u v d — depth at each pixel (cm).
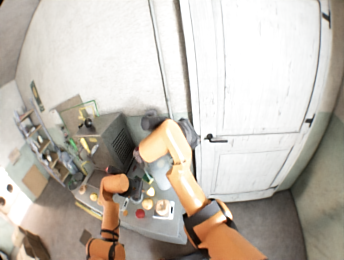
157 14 49.8
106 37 59.0
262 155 83.6
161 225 57.7
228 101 66.3
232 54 51.4
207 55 54.0
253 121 69.5
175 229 55.0
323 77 35.1
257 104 62.7
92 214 138.1
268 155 82.4
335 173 38.4
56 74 78.4
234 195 122.6
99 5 45.6
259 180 102.5
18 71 79.1
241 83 58.6
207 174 106.0
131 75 72.9
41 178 171.3
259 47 45.1
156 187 78.5
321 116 53.3
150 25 53.8
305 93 47.7
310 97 47.6
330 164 47.1
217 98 67.3
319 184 58.6
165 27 53.8
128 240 111.7
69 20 48.9
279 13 30.6
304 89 46.7
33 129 127.6
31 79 86.3
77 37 58.1
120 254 24.8
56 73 77.8
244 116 69.1
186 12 43.4
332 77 33.4
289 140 69.1
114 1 45.0
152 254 98.3
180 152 26.5
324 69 32.1
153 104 82.7
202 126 78.4
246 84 58.1
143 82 74.6
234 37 46.3
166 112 84.6
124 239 112.4
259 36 42.0
